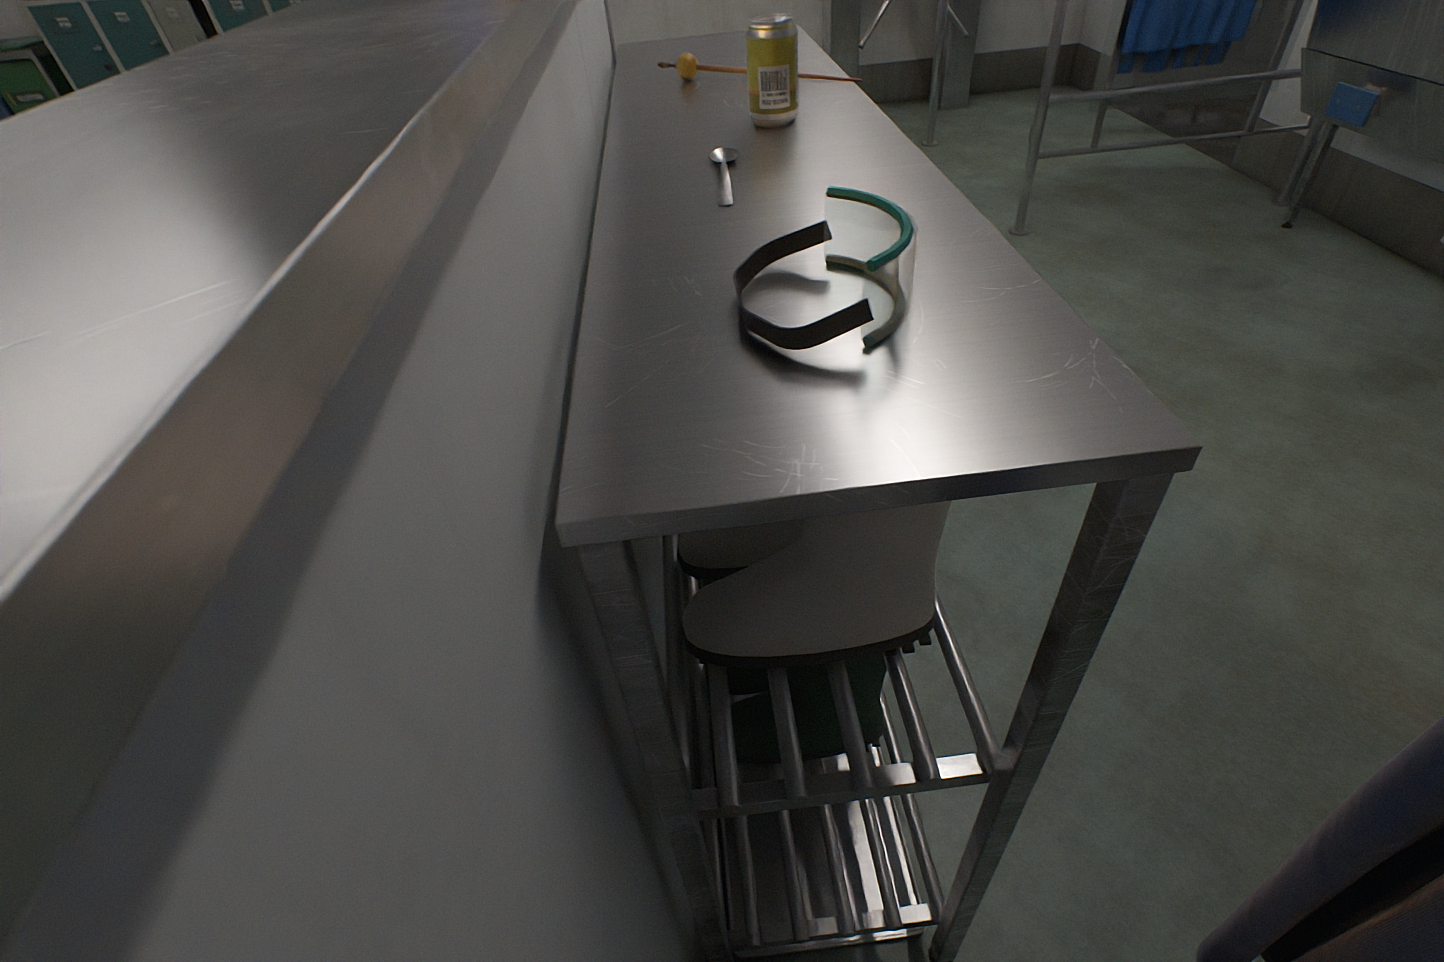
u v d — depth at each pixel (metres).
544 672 0.414
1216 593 1.595
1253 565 1.645
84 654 0.083
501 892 0.301
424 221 0.209
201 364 0.109
